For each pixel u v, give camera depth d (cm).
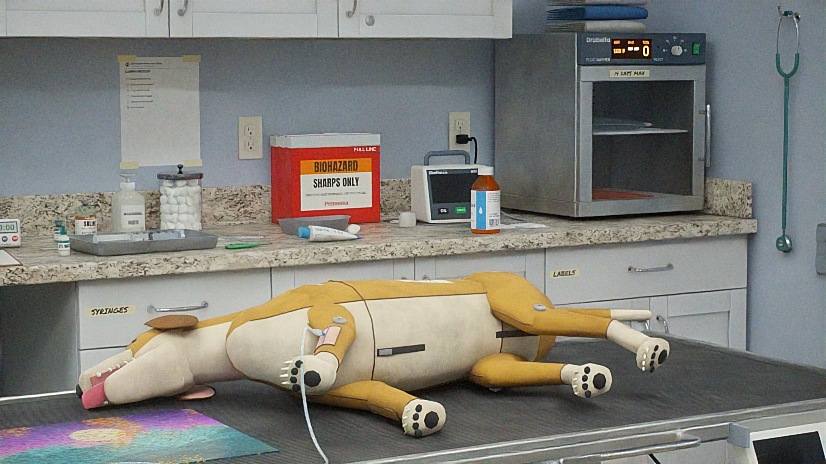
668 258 445.0
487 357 248.6
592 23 458.0
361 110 463.7
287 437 219.0
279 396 245.6
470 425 225.8
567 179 449.9
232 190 444.3
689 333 451.8
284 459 207.1
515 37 468.0
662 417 230.4
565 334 245.9
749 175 460.0
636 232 434.6
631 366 268.4
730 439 229.4
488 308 249.2
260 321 234.0
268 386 253.1
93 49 424.3
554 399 242.8
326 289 238.7
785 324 450.7
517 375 242.8
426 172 443.1
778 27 441.9
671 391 248.3
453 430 222.8
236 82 444.5
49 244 398.4
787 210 447.6
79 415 233.0
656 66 454.2
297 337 231.5
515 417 230.7
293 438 218.5
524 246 417.7
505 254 419.3
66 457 207.7
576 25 461.7
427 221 441.9
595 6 458.4
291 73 452.2
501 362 244.8
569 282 429.8
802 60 439.6
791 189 445.8
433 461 206.3
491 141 485.6
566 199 450.8
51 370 384.7
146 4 396.0
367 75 463.7
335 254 391.6
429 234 417.9
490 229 417.9
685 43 458.3
